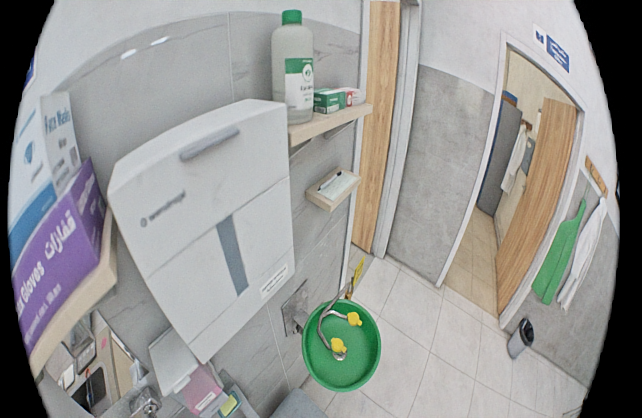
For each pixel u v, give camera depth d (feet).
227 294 0.972
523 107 5.406
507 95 6.331
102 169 0.507
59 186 0.181
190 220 0.689
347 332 2.359
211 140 0.633
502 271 5.492
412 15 3.446
